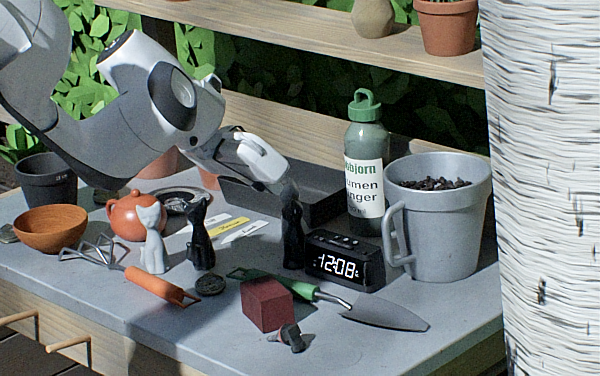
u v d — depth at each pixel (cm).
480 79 195.6
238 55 274.6
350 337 194.7
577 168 141.9
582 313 147.9
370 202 221.9
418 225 203.4
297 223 214.1
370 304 201.8
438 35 202.5
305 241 212.1
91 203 246.3
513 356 159.7
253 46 269.9
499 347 211.2
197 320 202.6
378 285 207.0
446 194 199.6
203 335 198.3
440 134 245.6
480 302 201.5
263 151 189.3
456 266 206.7
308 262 212.5
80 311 212.4
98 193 246.7
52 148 178.1
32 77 164.4
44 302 225.6
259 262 219.1
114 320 206.3
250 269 210.8
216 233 230.1
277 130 249.0
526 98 142.7
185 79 184.8
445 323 196.4
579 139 140.7
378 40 214.2
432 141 247.5
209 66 284.6
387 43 212.4
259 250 223.2
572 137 140.8
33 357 276.8
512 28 140.9
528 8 138.6
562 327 150.1
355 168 220.4
